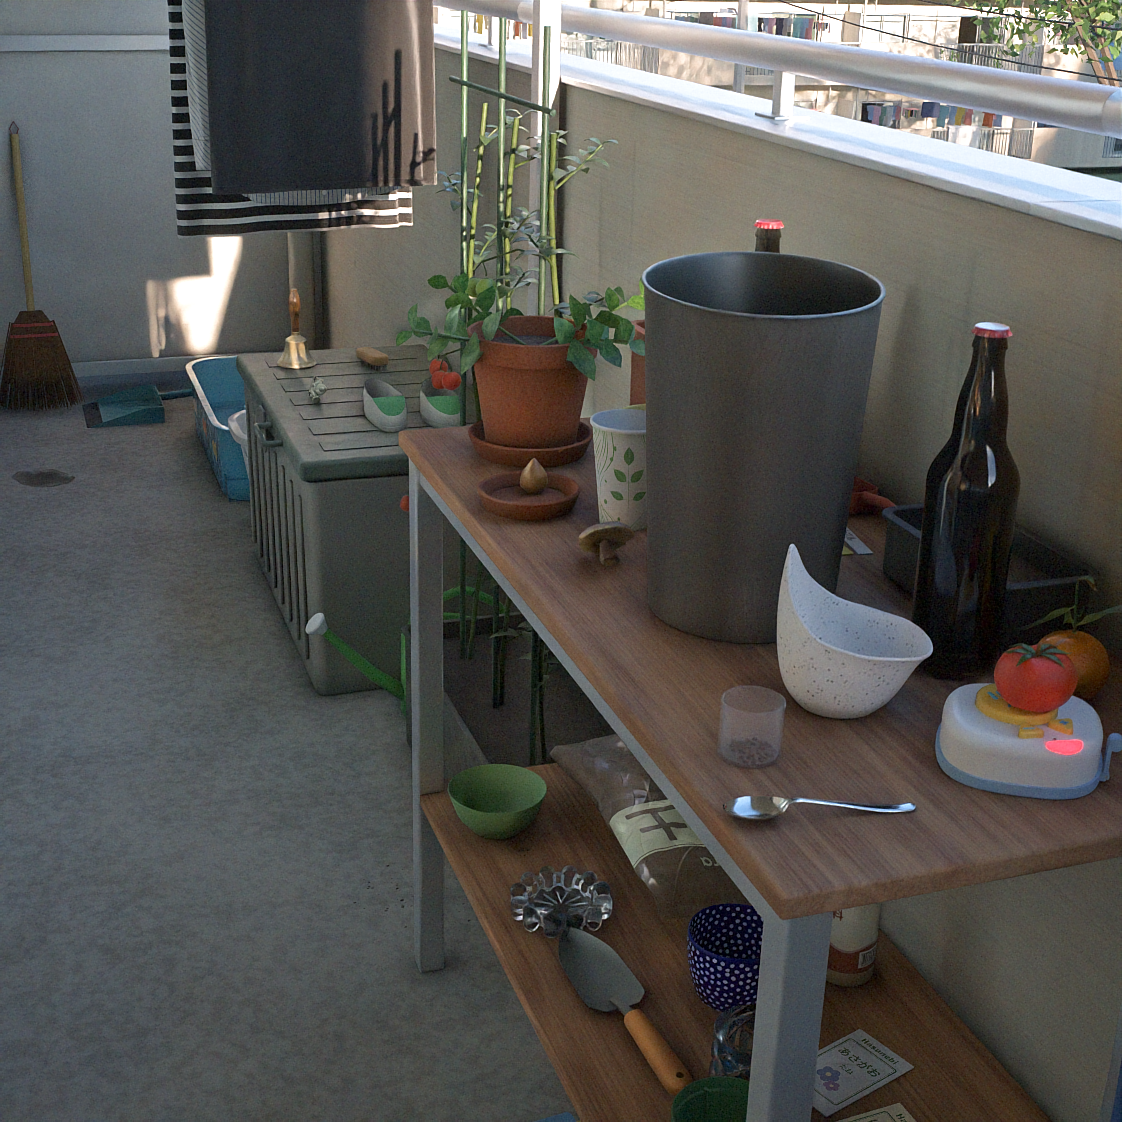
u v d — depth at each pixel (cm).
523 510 164.0
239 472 390.5
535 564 153.7
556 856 194.5
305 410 306.5
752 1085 111.7
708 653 135.6
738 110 212.6
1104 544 140.1
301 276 469.0
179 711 288.6
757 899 109.0
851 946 169.2
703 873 181.6
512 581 152.8
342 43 255.6
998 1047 164.3
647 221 232.7
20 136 440.6
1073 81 148.8
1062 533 145.7
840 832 109.0
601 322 186.9
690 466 131.4
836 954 170.1
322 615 277.1
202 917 228.9
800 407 126.3
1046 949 154.5
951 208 157.6
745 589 134.7
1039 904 154.9
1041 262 144.7
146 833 249.6
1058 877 151.5
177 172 280.6
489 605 299.5
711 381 126.4
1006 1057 163.0
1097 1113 148.9
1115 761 119.4
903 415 170.3
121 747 275.4
